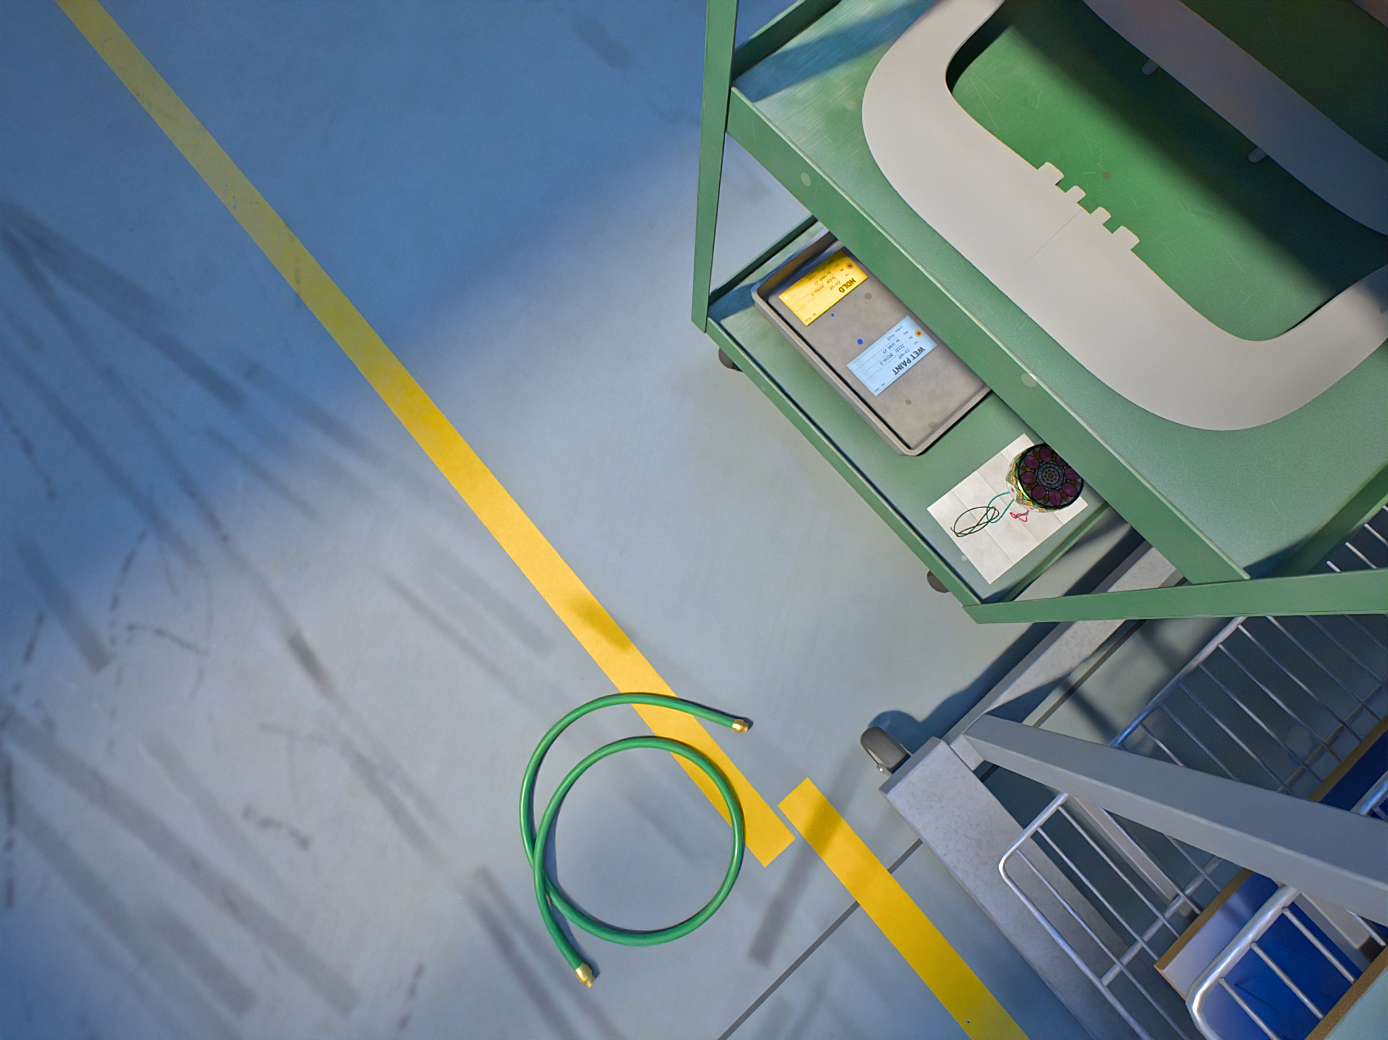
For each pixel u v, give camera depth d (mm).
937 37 498
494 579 963
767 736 914
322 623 952
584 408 1017
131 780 910
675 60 1149
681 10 1170
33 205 1098
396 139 1120
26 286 1068
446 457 1002
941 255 492
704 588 958
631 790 901
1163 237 493
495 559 969
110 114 1134
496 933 866
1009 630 941
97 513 989
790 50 531
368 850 889
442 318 1050
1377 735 606
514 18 1170
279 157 1115
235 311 1056
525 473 996
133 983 859
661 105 1130
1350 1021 365
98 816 901
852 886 874
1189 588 459
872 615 948
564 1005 848
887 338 871
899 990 848
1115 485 452
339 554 973
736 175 1100
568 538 975
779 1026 841
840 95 522
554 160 1109
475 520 982
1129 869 875
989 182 463
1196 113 514
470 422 1014
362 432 1012
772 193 1092
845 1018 842
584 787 903
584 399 1020
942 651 936
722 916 868
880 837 886
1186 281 485
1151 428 462
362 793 904
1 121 1132
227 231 1086
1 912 878
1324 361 446
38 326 1053
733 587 958
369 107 1134
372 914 872
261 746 918
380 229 1085
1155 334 441
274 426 1015
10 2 1182
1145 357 447
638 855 884
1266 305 481
